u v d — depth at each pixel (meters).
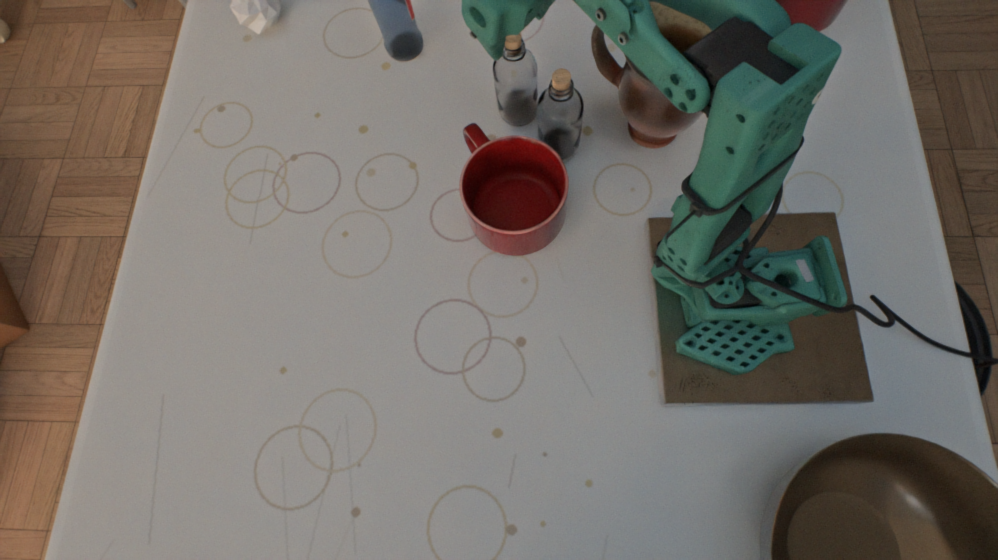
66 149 1.434
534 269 0.473
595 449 0.425
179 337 0.473
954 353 0.430
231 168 0.522
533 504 0.415
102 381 0.465
